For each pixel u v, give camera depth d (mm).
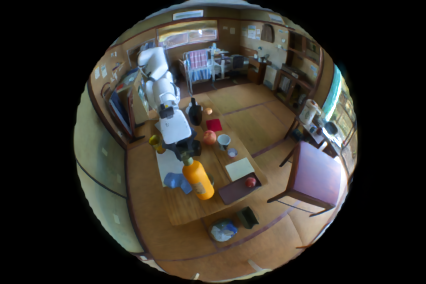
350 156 1302
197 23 2000
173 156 760
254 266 499
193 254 811
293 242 758
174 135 395
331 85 1132
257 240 897
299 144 960
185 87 2675
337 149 1109
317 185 691
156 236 910
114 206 793
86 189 388
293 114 2049
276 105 2202
